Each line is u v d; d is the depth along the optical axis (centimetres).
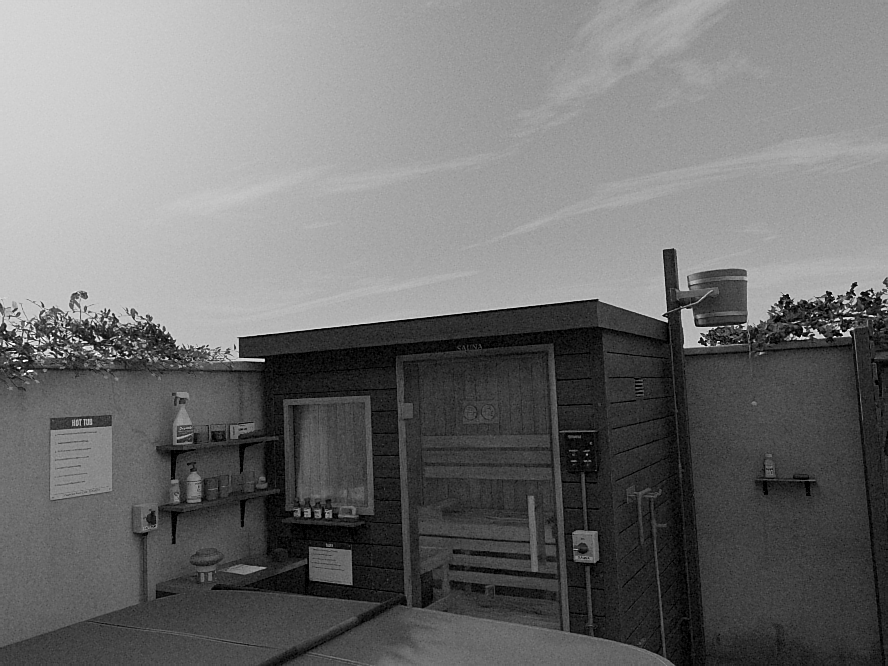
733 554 449.9
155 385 359.7
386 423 376.3
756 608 441.7
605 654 205.0
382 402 378.3
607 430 317.0
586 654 205.1
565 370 328.7
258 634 231.5
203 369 383.7
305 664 202.0
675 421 416.8
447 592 403.4
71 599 312.6
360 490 479.4
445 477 534.6
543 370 506.0
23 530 297.0
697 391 466.0
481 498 523.8
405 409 368.1
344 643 217.9
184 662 209.3
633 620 328.1
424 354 366.3
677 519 426.4
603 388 319.0
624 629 313.4
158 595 348.7
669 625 387.7
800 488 433.3
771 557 439.1
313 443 441.2
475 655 205.5
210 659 210.6
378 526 375.3
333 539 389.4
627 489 335.6
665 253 428.5
